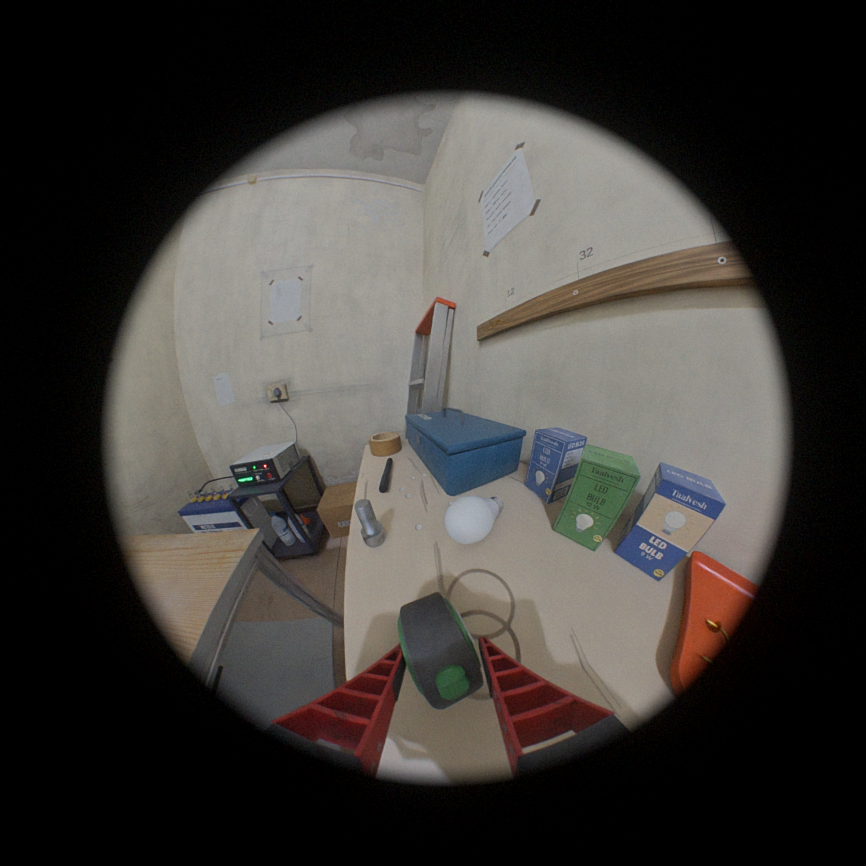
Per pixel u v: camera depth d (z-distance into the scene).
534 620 0.084
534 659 0.056
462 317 0.530
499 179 0.161
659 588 0.061
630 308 0.119
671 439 0.110
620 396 0.169
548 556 0.143
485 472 0.279
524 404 0.359
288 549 0.622
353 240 0.569
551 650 0.058
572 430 0.257
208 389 0.452
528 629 0.078
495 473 0.294
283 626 0.226
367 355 0.895
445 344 0.594
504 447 0.283
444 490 0.270
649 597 0.060
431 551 0.164
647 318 0.105
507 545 0.166
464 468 0.250
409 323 0.933
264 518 0.613
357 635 0.073
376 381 0.973
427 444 0.315
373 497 0.257
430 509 0.233
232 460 0.635
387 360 0.959
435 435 0.275
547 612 0.088
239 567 0.113
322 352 0.769
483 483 0.286
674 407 0.102
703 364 0.061
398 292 0.828
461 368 0.610
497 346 0.403
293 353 0.689
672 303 0.070
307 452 0.898
